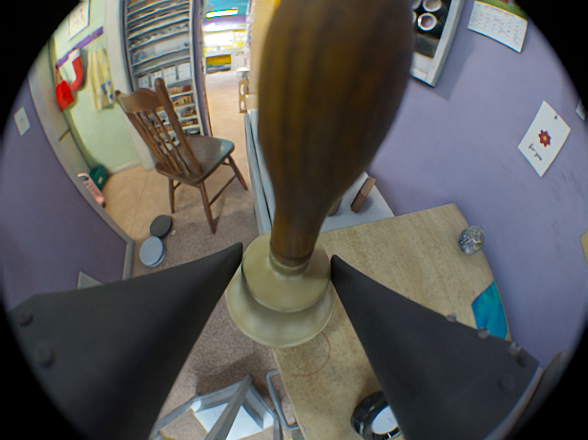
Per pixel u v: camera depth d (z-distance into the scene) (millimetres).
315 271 79
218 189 1410
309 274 76
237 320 101
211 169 902
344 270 75
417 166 421
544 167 81
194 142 1040
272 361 777
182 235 1127
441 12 107
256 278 75
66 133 558
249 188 1456
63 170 302
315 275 78
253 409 498
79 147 837
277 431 369
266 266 75
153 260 928
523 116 94
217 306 910
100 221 638
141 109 434
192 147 1009
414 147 413
